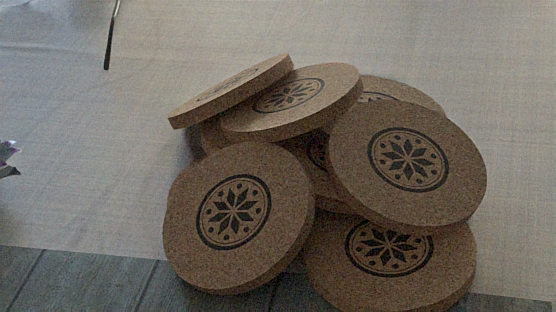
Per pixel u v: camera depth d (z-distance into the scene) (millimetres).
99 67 674
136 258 497
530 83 583
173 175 555
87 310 470
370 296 437
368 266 455
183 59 668
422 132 502
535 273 451
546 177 507
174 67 660
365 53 640
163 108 618
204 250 470
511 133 544
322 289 449
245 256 455
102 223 527
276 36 677
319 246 472
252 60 654
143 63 671
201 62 661
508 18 651
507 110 563
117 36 710
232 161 497
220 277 455
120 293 476
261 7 718
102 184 557
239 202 477
